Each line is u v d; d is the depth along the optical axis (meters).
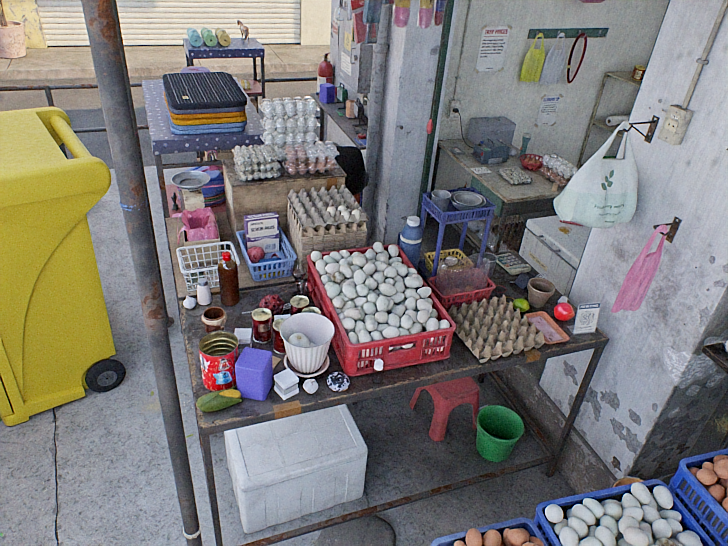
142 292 1.245
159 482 2.643
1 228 2.368
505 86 3.918
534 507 2.657
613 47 4.044
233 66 8.151
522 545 1.419
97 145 5.805
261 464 2.365
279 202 2.641
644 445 2.304
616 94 4.286
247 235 2.562
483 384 3.303
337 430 2.537
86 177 2.448
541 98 4.067
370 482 2.711
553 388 2.802
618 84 4.241
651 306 2.155
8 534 2.400
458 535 1.473
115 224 4.535
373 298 2.099
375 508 2.433
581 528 1.483
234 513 2.537
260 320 2.077
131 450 2.779
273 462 2.377
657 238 2.084
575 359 2.614
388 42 3.555
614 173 2.031
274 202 2.632
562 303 2.346
